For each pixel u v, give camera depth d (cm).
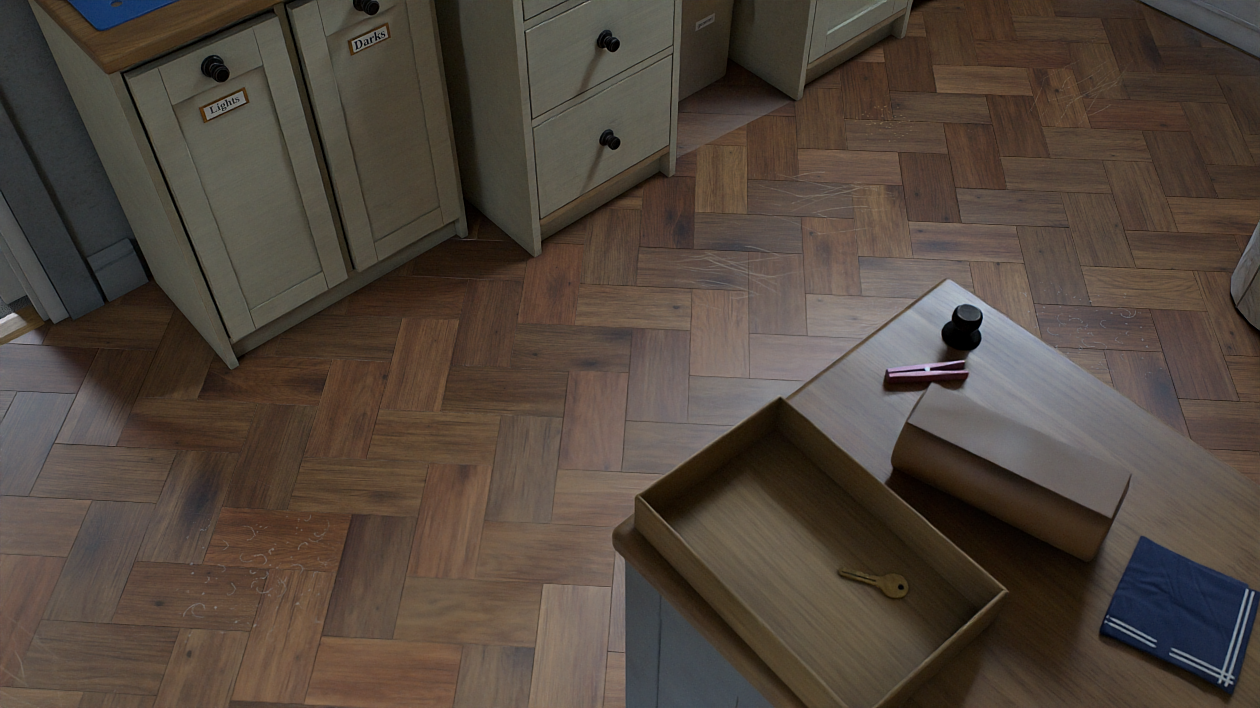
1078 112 268.5
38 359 218.8
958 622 86.6
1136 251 238.3
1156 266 235.5
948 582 88.8
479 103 219.6
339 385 214.8
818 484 94.7
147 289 230.8
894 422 99.4
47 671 177.6
